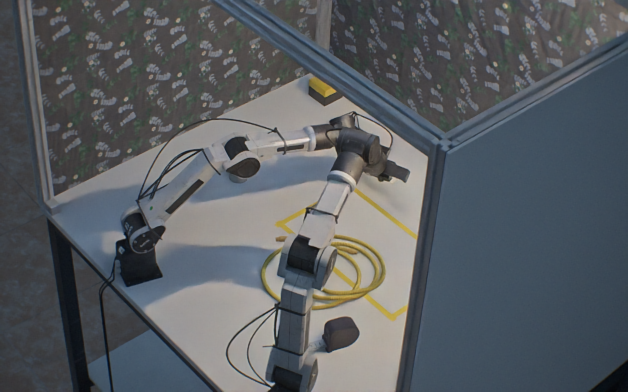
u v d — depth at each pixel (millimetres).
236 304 2685
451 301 1826
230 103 3195
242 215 2906
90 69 2781
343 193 2264
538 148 1750
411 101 3124
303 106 3239
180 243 2823
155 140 3071
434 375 1933
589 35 2541
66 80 2747
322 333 2632
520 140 1698
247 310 2673
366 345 2612
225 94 3162
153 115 3015
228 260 2788
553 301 2114
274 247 2828
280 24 1794
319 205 2253
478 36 2819
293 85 3309
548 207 1884
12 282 3901
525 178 1773
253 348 2590
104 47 2774
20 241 4047
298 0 3156
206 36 2992
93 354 3689
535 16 2644
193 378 3344
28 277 3922
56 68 2706
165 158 3052
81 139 2885
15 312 3802
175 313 2656
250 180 3003
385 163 2437
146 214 2650
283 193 2972
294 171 3036
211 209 2916
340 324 2566
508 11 2705
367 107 1680
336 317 2670
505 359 2106
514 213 1811
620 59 1782
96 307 3838
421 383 1915
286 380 2357
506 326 2027
